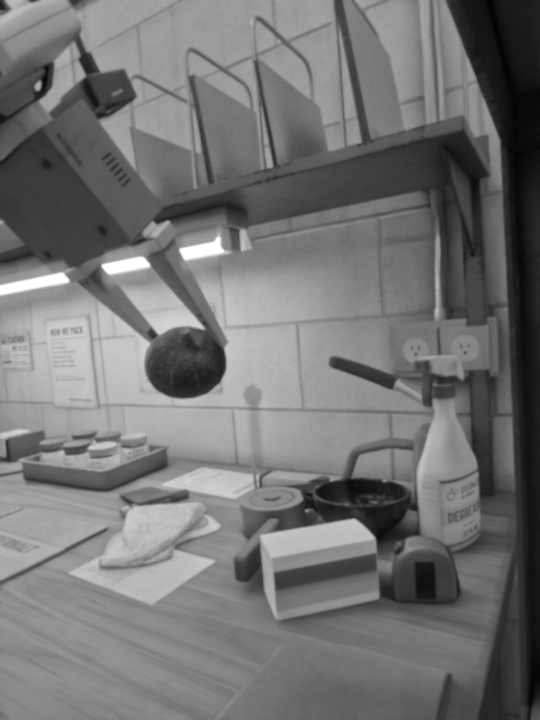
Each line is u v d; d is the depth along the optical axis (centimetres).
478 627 51.1
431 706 40.3
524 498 28.8
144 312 134.4
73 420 156.8
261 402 117.8
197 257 103.1
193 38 116.7
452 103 88.5
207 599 60.9
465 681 43.7
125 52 128.6
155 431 137.7
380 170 73.3
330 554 56.1
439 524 66.9
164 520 80.4
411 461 99.9
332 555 56.2
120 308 42.8
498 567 62.7
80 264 40.1
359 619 54.3
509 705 94.6
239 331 118.9
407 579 56.3
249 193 80.4
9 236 121.0
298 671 45.8
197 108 83.1
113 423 146.8
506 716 95.2
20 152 30.6
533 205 28.7
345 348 104.9
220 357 41.8
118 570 70.1
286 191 81.0
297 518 76.5
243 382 119.9
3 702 45.4
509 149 26.6
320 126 92.6
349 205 94.4
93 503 100.1
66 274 41.3
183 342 41.3
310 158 70.3
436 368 66.5
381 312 99.9
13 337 168.7
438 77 62.6
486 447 86.4
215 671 47.7
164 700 44.3
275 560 54.7
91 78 35.5
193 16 116.0
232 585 63.8
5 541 82.2
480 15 17.1
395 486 77.4
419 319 96.0
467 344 86.2
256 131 98.5
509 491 88.4
